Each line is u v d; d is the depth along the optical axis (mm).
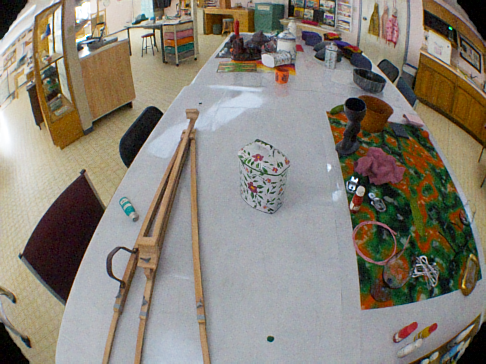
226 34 5909
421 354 433
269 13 4608
